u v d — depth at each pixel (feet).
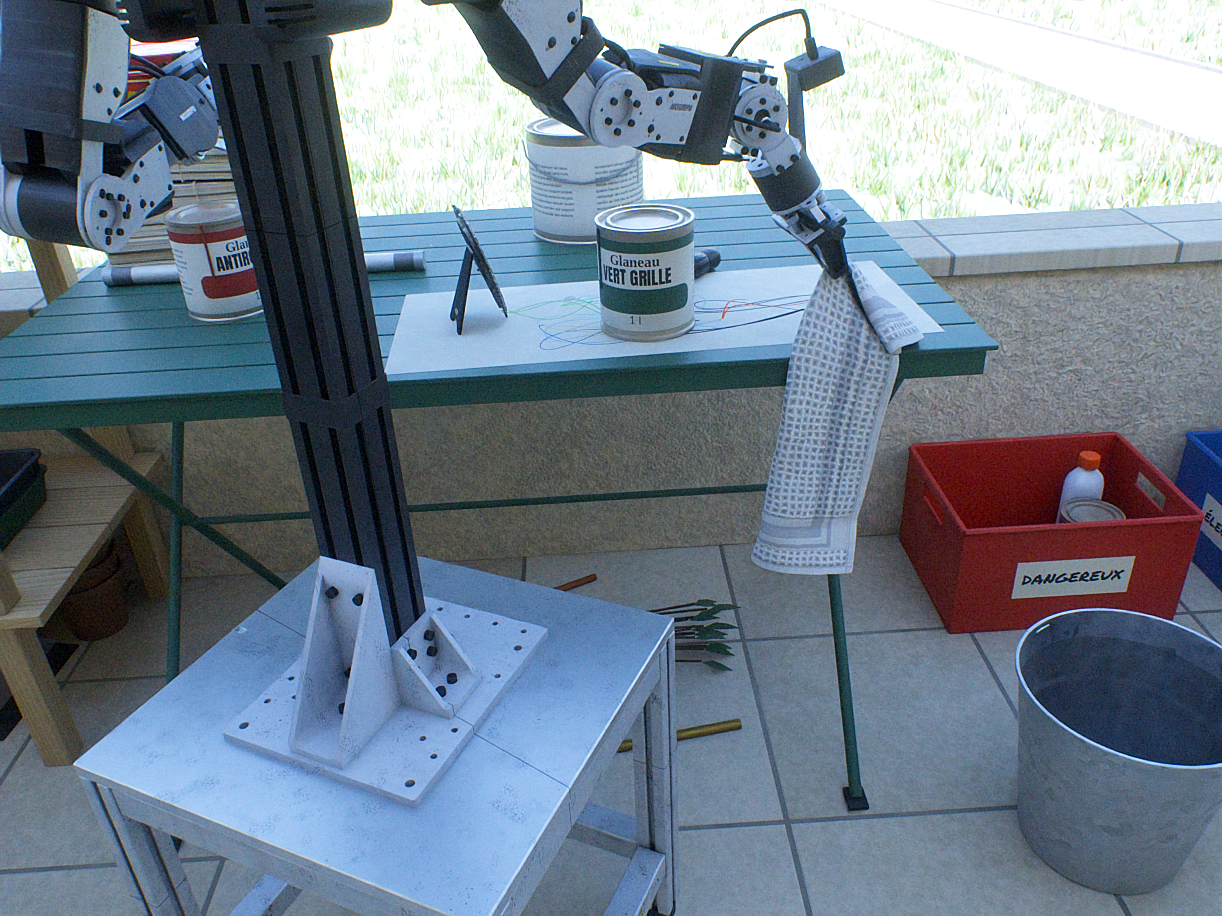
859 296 3.357
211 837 2.873
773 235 4.673
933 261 5.642
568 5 2.233
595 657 3.333
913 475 6.169
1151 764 3.648
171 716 3.180
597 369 3.416
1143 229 5.876
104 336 3.919
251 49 2.198
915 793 4.713
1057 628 4.438
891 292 3.929
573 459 6.241
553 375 3.420
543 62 2.272
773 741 5.047
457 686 3.153
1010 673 5.400
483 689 3.173
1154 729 4.502
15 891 4.469
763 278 4.146
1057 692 4.576
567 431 6.142
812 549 3.730
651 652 3.342
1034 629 4.350
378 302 4.115
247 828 2.770
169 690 3.289
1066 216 6.179
